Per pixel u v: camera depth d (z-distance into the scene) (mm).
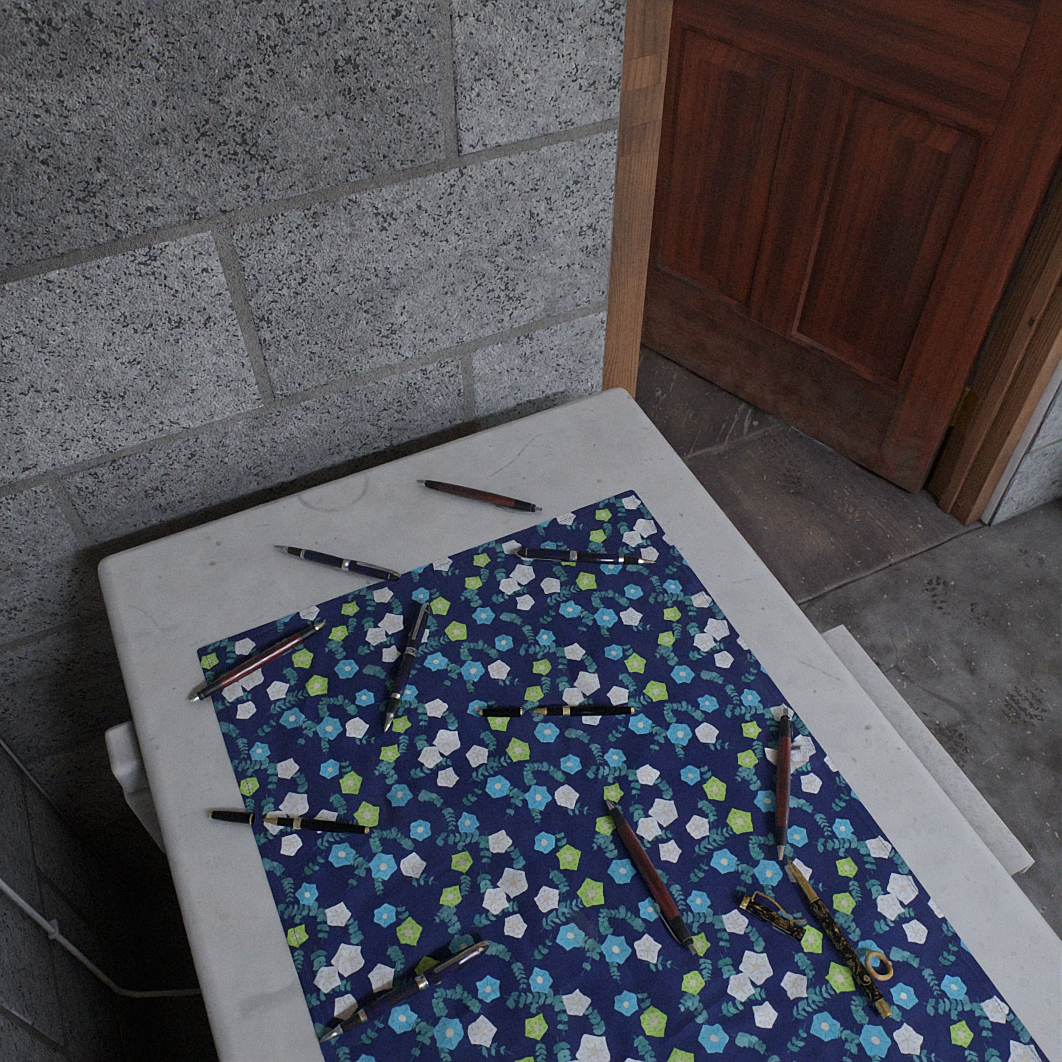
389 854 797
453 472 1067
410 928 759
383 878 784
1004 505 2068
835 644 949
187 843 804
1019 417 1884
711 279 2226
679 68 1963
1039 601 1995
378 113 882
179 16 757
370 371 1086
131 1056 1295
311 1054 703
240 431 1064
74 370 928
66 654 1183
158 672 909
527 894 775
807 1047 703
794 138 1867
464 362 1137
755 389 2317
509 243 1045
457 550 998
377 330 1050
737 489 2197
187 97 801
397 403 1135
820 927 757
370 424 1139
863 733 864
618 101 980
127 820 1483
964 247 1756
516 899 773
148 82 780
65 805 1389
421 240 996
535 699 887
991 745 1791
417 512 1031
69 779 1352
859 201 1855
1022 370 1833
